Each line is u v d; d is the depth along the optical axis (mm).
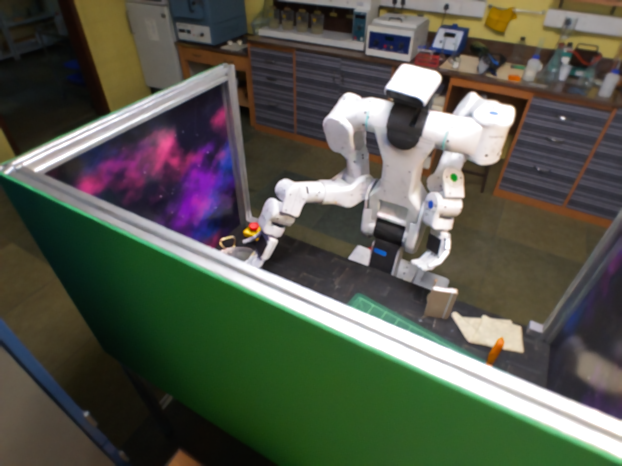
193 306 650
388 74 2965
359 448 651
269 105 3727
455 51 2895
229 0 3692
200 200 1422
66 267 900
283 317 519
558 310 1158
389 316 1335
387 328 482
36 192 717
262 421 828
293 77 3413
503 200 3047
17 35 6263
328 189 1352
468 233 2741
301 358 562
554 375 1103
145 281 694
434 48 2754
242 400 812
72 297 1037
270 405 744
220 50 3676
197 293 611
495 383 429
